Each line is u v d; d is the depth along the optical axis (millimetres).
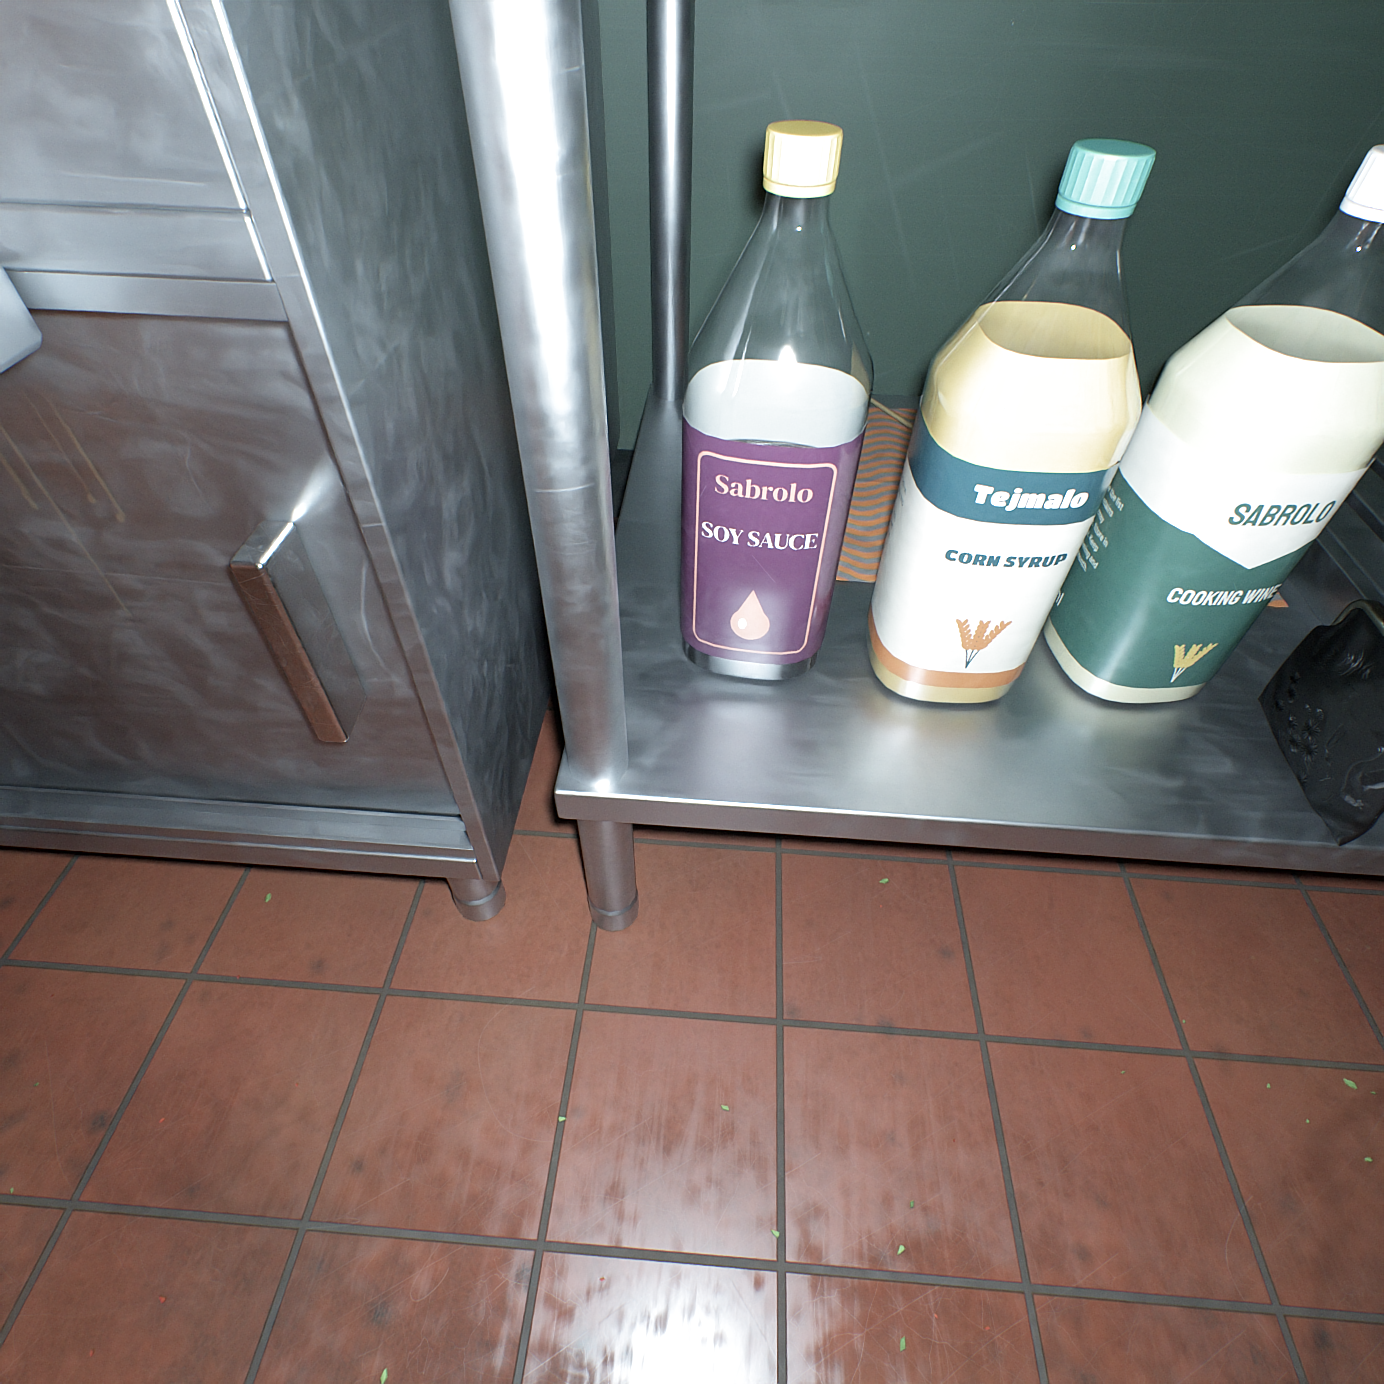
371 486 301
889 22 652
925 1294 472
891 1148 526
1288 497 413
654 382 836
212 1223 489
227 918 630
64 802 531
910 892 659
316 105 244
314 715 396
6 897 638
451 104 352
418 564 349
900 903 652
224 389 304
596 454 323
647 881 661
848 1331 459
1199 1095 553
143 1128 525
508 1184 507
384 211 294
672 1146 524
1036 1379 446
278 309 255
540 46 223
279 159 227
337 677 396
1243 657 577
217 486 338
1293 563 454
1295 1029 587
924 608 477
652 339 859
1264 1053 574
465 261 382
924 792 485
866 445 779
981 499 415
